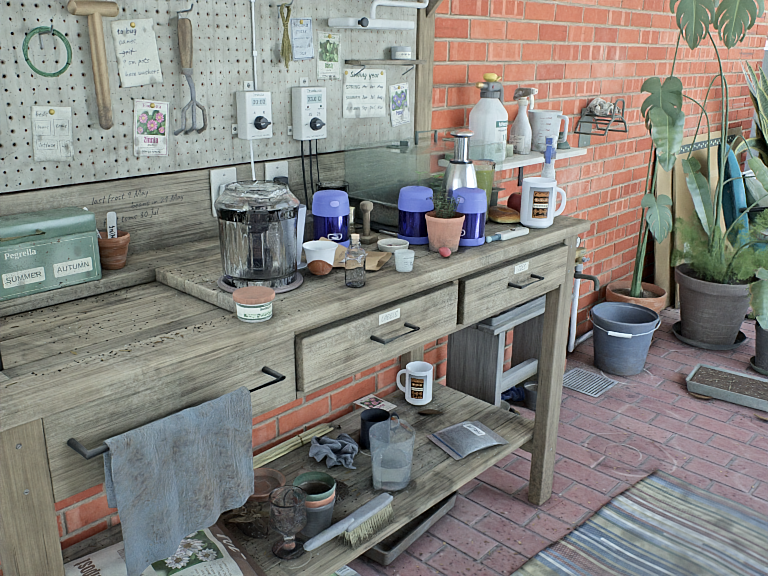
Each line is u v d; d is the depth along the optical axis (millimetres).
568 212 3112
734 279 3437
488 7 2392
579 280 3043
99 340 1201
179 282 1434
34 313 1316
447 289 1565
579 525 2117
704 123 4027
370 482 1897
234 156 1746
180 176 1639
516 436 2133
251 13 1687
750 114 4559
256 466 1947
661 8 3318
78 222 1354
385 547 2005
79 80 1437
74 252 1361
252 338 1177
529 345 2864
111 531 1692
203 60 1627
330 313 1297
